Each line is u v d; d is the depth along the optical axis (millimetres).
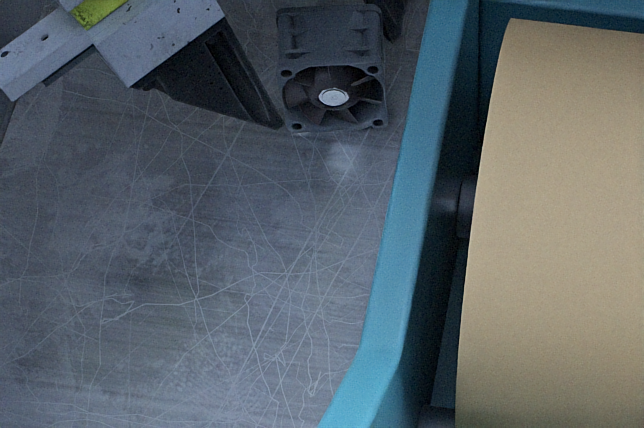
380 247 364
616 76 344
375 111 519
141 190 512
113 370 481
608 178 332
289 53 491
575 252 332
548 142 334
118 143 521
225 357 483
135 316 490
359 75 503
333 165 518
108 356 483
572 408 355
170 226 506
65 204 510
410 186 371
